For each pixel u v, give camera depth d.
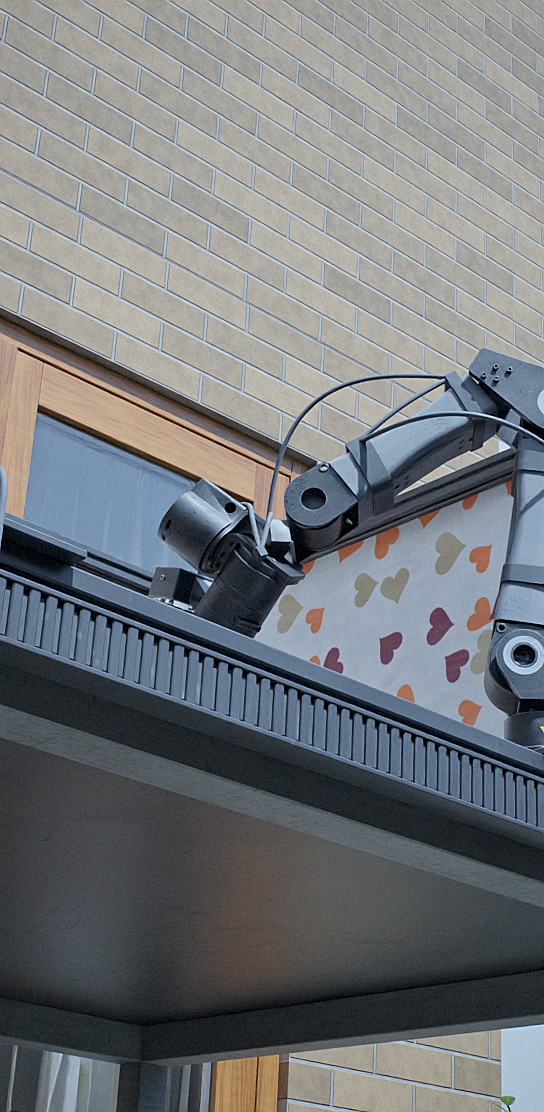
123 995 2.115
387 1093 3.252
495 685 1.499
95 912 1.702
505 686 1.489
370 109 4.163
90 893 1.628
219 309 3.579
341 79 4.117
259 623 1.578
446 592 2.231
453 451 1.628
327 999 2.061
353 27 4.217
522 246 4.448
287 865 1.490
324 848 1.432
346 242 3.941
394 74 4.278
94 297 3.342
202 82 3.757
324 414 3.710
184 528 1.578
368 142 4.117
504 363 1.616
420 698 2.202
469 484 2.224
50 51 3.459
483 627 2.157
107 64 3.564
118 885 1.593
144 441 3.357
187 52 3.753
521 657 1.495
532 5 4.859
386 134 4.178
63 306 3.278
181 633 1.127
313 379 3.720
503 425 1.535
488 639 2.143
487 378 1.610
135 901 1.648
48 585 1.066
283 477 3.601
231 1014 2.189
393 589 2.313
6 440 3.121
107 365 3.339
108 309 3.358
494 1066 3.474
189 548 1.578
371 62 4.225
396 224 4.096
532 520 1.555
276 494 3.571
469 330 4.173
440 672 2.189
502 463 2.188
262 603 1.563
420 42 4.403
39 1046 2.220
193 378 3.465
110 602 1.089
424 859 1.261
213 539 1.570
